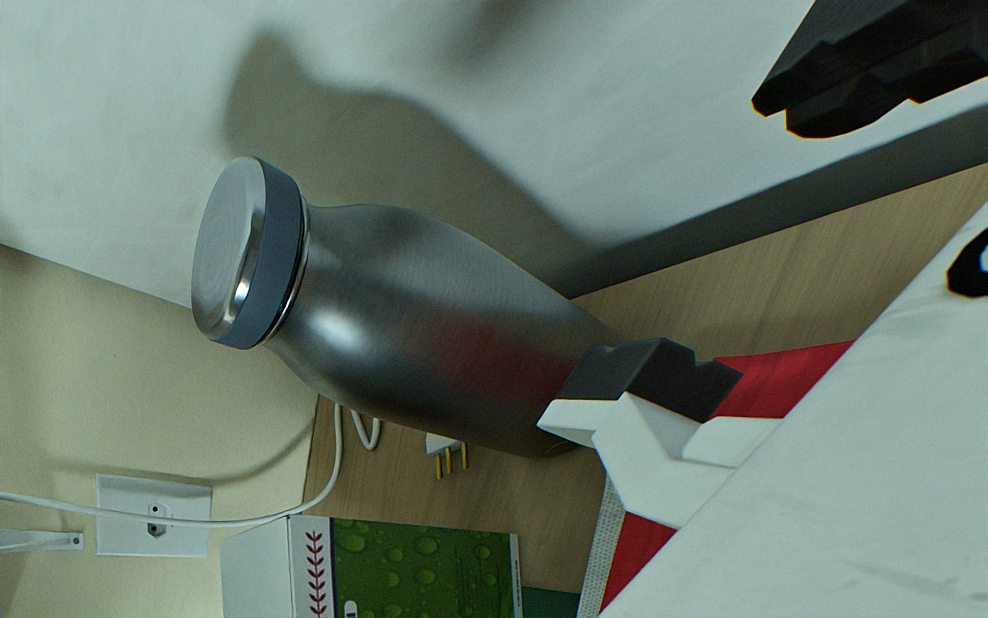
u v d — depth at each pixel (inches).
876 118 2.27
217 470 15.90
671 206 7.34
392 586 7.75
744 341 6.81
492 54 5.25
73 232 9.76
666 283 7.58
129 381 13.49
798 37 2.17
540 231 8.26
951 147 5.85
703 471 2.03
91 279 12.16
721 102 5.56
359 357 5.55
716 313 7.06
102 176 7.93
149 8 5.12
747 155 6.26
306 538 6.78
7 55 5.85
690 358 2.51
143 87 6.12
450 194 7.55
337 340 5.38
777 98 2.32
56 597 14.56
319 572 6.89
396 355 5.55
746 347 6.79
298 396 16.53
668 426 2.47
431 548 8.34
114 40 5.52
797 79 2.21
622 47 5.05
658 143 6.21
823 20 2.08
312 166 7.23
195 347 14.11
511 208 7.74
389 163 7.02
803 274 6.27
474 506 10.96
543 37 5.02
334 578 7.05
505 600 9.61
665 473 2.19
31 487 13.12
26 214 9.27
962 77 1.98
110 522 14.36
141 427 14.11
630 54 5.11
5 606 13.87
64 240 10.11
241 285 4.57
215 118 6.50
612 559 8.27
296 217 4.40
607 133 6.13
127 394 13.58
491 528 10.60
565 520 9.16
